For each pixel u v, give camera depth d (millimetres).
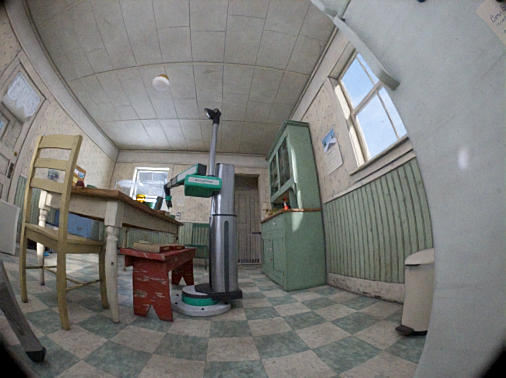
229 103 2672
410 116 255
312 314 884
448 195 172
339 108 1557
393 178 940
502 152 65
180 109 2707
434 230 194
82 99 1958
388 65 288
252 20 1411
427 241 614
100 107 2274
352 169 1383
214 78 2176
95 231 2617
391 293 756
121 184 3197
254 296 1384
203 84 2260
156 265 852
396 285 740
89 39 1090
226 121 3094
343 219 1472
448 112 164
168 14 1204
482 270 71
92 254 2060
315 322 762
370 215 1136
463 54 94
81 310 451
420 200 711
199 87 2305
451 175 168
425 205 671
